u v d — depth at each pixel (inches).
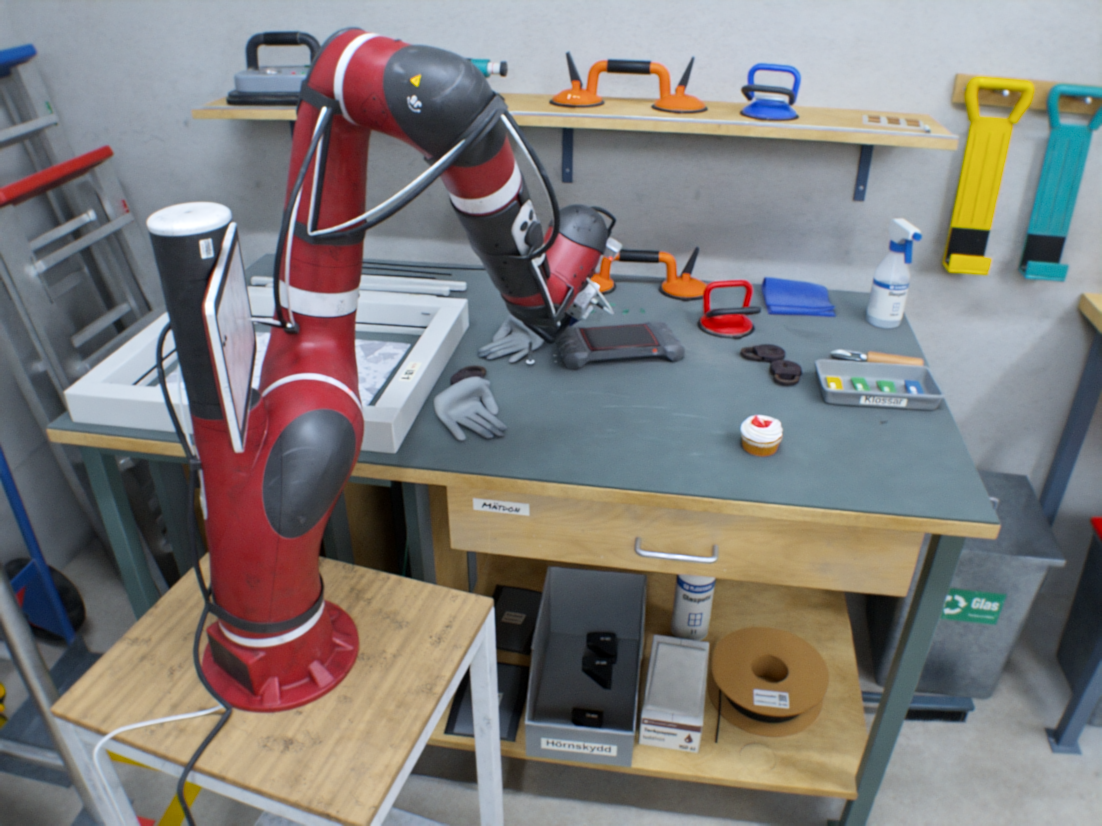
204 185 84.03
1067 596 90.56
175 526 65.45
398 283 77.43
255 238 86.05
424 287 75.68
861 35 67.36
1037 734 74.61
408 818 57.75
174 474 64.73
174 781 70.80
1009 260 74.17
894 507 48.99
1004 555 69.12
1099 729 74.70
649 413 58.30
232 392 32.44
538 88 74.06
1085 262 72.95
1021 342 77.70
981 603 72.56
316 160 37.80
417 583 49.93
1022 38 65.11
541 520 53.41
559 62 72.65
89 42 78.41
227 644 41.72
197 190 84.43
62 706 41.35
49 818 66.96
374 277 77.79
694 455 53.81
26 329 75.10
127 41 77.80
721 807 69.26
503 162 37.70
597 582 73.99
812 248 76.94
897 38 66.96
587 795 70.42
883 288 68.96
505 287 45.22
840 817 68.11
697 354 66.08
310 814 37.41
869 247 75.95
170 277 32.75
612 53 71.54
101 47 78.49
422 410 58.59
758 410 58.68
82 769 43.40
